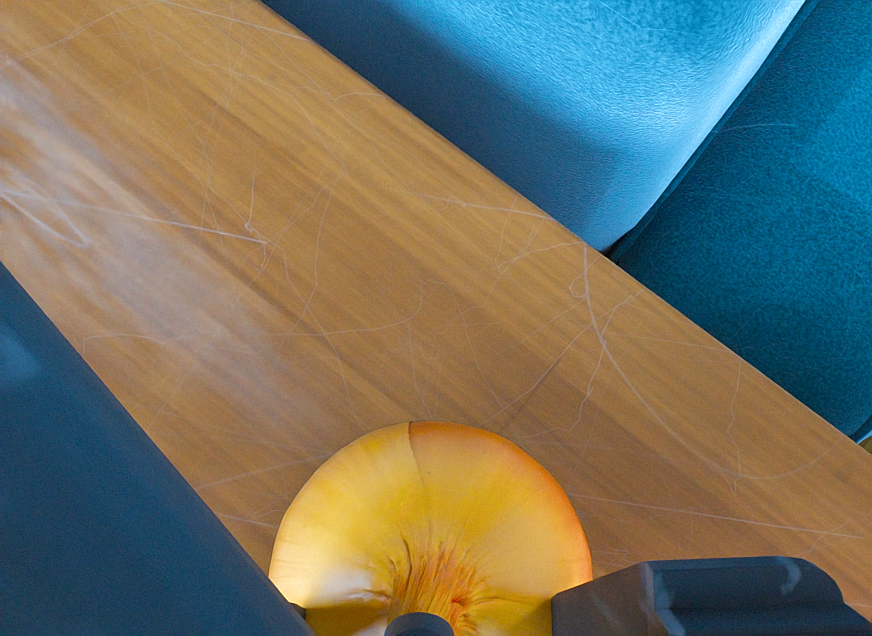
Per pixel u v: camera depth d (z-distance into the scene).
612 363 0.325
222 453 0.317
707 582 0.166
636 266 0.475
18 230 0.332
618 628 0.187
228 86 0.343
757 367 0.460
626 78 0.326
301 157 0.338
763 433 0.321
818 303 0.449
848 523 0.315
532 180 0.440
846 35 0.478
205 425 0.319
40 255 0.330
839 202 0.458
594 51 0.323
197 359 0.323
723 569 0.166
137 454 0.056
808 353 0.451
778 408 0.323
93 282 0.328
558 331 0.327
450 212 0.335
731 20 0.302
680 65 0.316
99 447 0.052
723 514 0.315
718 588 0.166
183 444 0.318
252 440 0.318
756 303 0.454
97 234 0.332
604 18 0.309
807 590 0.166
